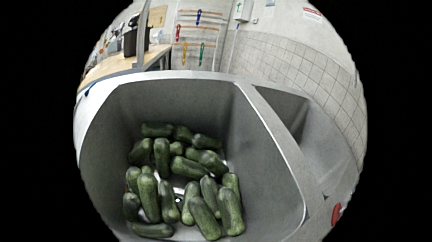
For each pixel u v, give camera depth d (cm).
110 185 18.5
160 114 39.2
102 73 35.1
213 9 155.8
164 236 18.8
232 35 169.5
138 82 29.2
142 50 35.6
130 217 17.3
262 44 97.6
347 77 25.5
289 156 18.5
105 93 21.4
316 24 31.7
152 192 21.5
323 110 46.8
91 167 11.6
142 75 31.7
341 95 33.3
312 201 12.0
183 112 41.3
